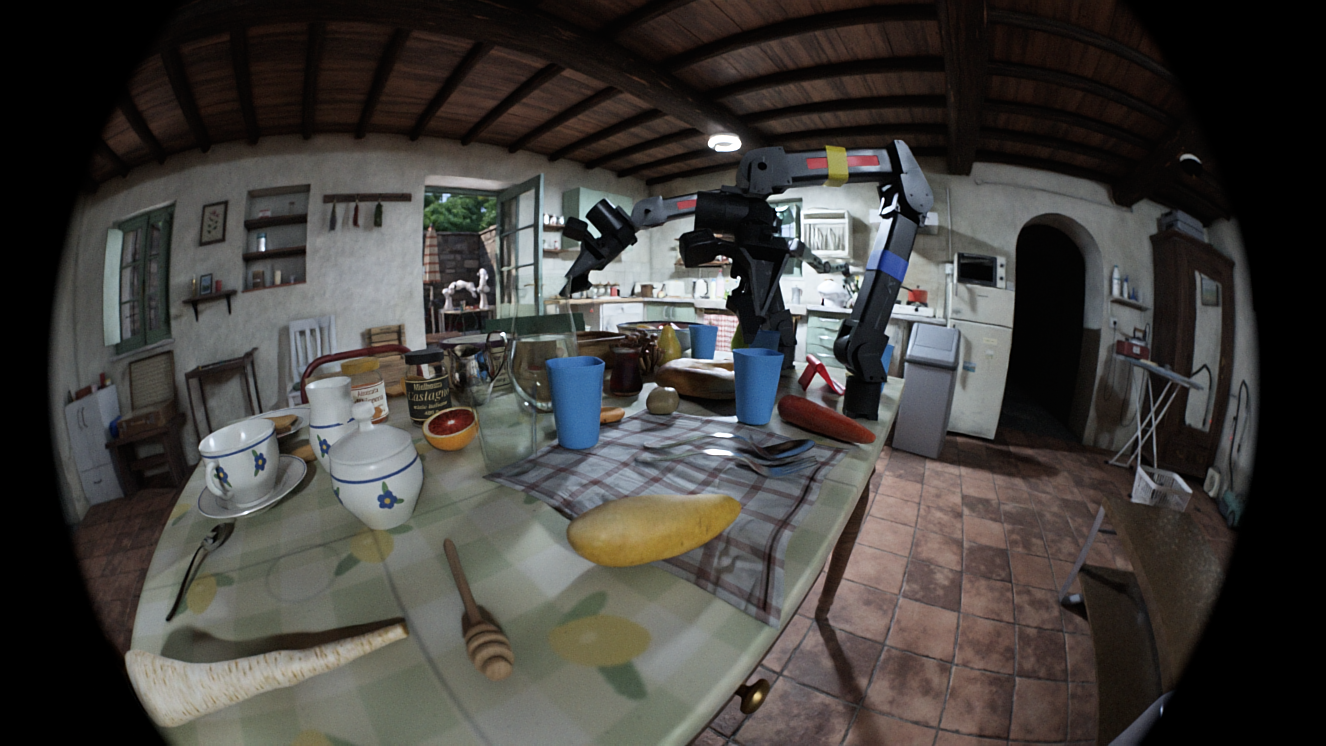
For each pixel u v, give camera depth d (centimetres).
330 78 116.0
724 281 399.0
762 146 279.7
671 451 43.3
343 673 11.0
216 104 62.8
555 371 39.4
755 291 41.2
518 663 15.3
